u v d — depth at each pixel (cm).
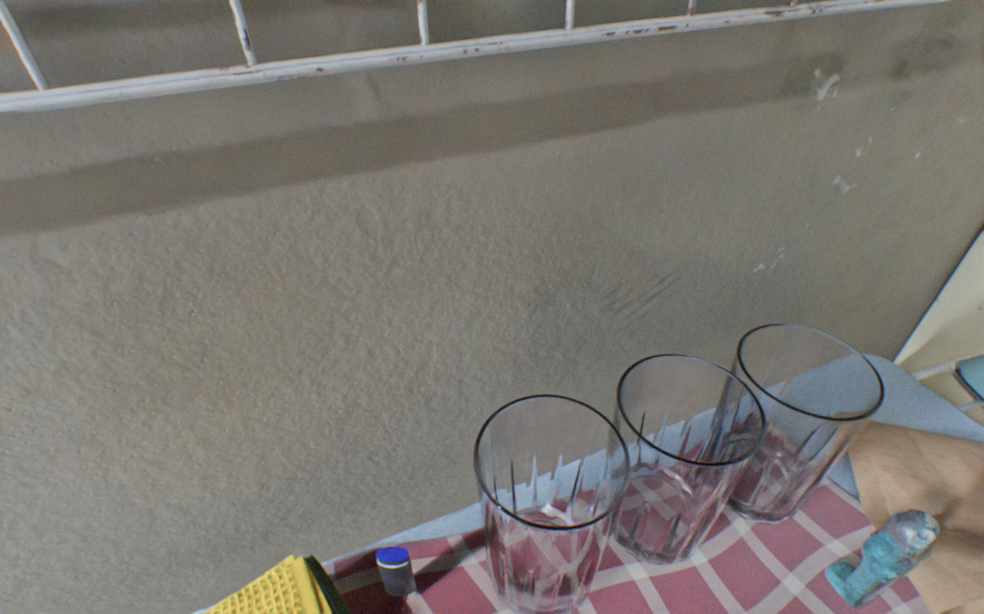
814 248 48.6
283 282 29.4
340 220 28.5
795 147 39.3
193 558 40.4
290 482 39.5
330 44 23.3
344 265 30.2
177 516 37.0
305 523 43.3
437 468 45.9
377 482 43.8
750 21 28.6
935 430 46.9
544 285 37.6
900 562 30.8
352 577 37.8
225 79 20.6
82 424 29.7
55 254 24.0
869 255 53.5
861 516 40.5
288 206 26.9
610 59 29.0
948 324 65.9
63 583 36.6
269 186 25.9
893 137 43.3
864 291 57.9
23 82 20.0
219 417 33.2
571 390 46.9
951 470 42.2
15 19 18.8
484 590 36.9
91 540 35.2
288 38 22.5
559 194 33.3
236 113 23.4
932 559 35.1
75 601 38.1
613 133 32.1
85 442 30.5
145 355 28.7
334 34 23.1
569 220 34.9
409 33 24.3
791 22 32.3
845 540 39.1
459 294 35.0
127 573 38.5
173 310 27.8
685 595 36.4
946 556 34.9
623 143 32.8
